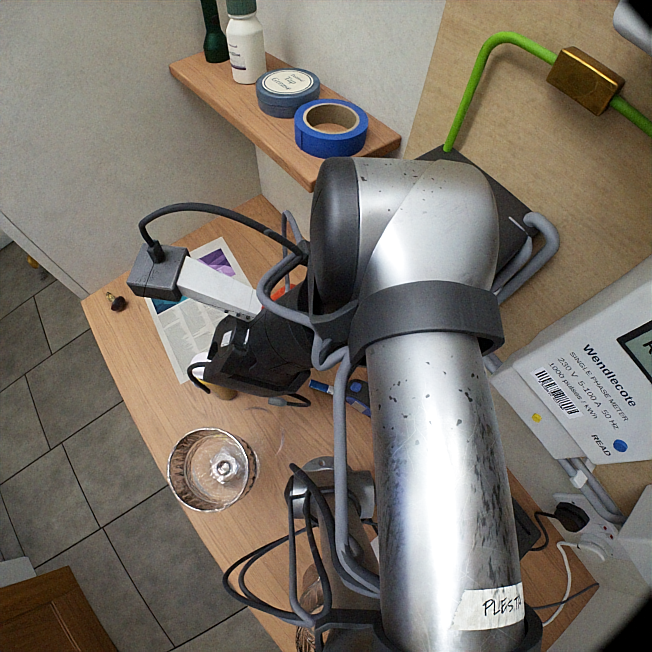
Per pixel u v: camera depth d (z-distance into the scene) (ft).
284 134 1.094
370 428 1.824
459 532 0.222
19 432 4.595
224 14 1.341
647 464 0.759
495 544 0.215
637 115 0.405
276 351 0.837
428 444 0.267
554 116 0.585
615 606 1.096
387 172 0.388
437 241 0.359
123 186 1.789
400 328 0.324
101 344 2.079
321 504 0.535
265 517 1.638
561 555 1.431
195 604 3.620
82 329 5.361
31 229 1.584
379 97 1.063
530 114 0.632
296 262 0.695
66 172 1.495
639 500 0.751
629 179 0.514
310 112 1.044
